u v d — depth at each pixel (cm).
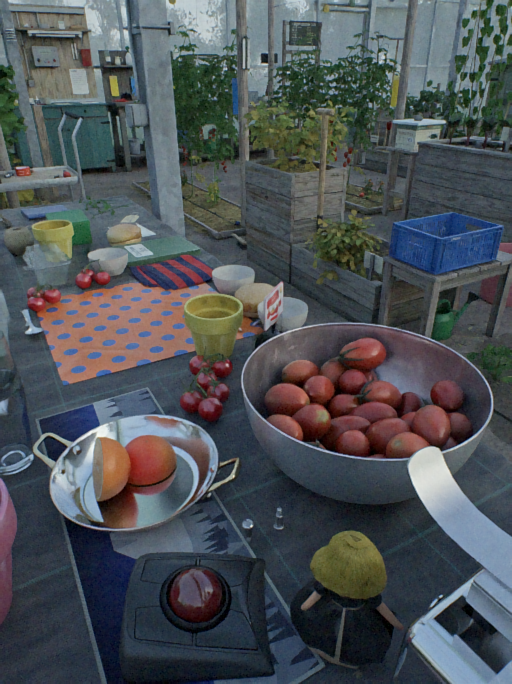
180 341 94.8
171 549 53.5
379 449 55.4
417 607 47.7
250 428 71.8
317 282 275.9
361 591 37.3
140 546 53.9
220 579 46.5
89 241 149.6
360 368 70.2
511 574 26.8
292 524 56.5
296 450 51.2
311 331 73.5
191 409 73.3
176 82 445.2
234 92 379.2
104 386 81.6
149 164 188.6
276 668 42.8
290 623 46.3
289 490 61.1
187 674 41.2
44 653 44.1
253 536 55.1
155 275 123.5
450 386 62.6
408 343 71.8
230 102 400.9
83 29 628.0
